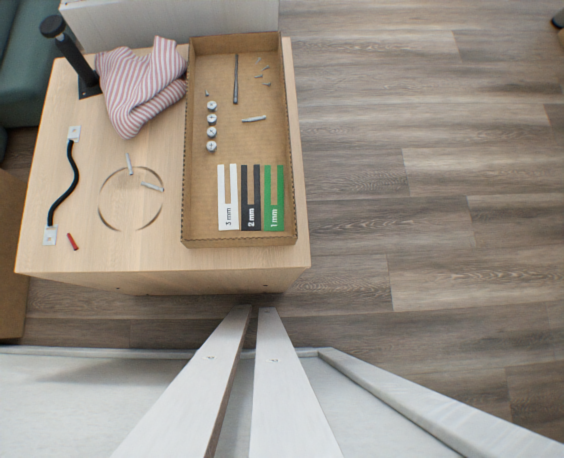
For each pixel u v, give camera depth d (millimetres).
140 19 588
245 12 582
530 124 1028
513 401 800
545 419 780
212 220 474
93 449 238
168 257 467
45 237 486
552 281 881
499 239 928
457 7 1190
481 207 959
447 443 220
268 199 477
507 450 174
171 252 469
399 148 1031
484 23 1161
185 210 447
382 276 923
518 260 906
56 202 495
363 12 1204
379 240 952
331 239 963
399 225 961
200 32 624
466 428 217
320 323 898
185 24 604
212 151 504
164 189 497
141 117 482
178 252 468
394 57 1134
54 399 385
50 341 928
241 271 482
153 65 488
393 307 896
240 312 732
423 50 1137
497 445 183
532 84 1072
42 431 271
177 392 234
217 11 578
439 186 987
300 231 466
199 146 510
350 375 493
